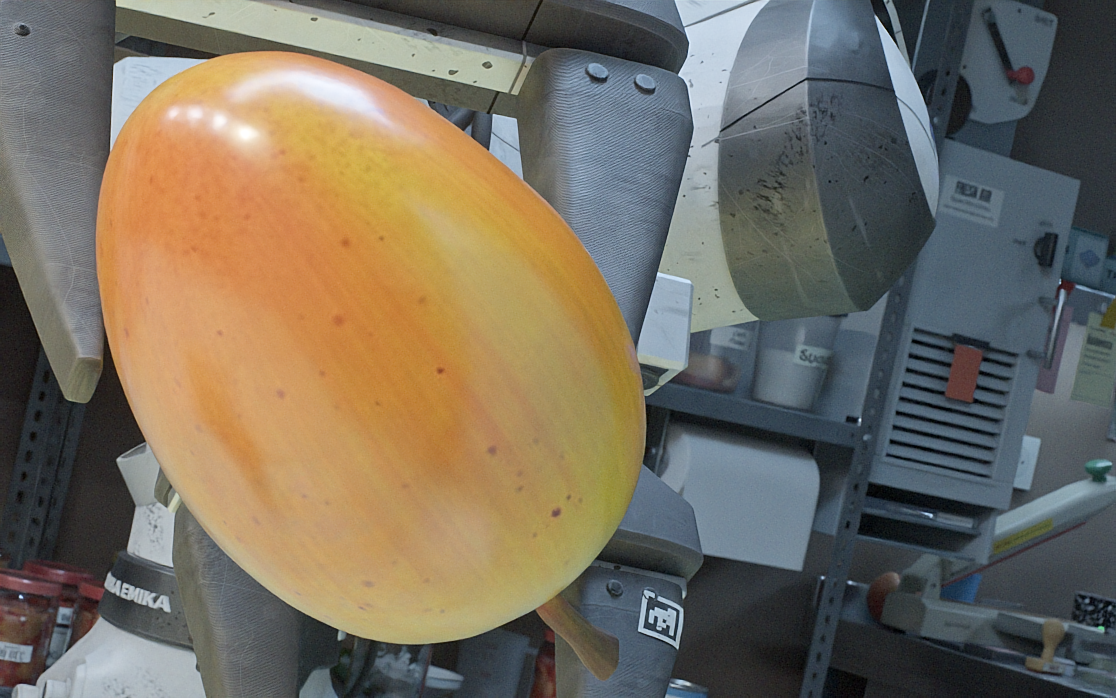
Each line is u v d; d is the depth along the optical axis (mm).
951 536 4222
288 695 739
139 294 462
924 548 4116
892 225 908
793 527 3869
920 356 4140
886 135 900
